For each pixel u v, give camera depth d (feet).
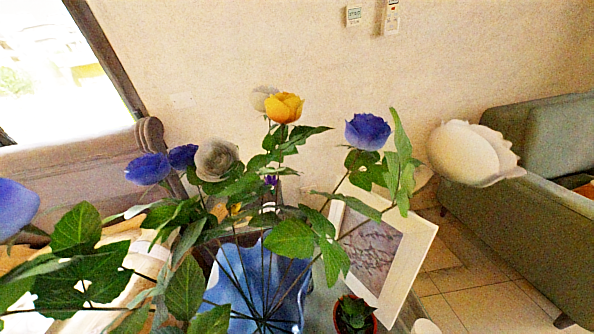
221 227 0.799
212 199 3.705
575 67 3.401
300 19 2.665
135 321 0.575
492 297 3.149
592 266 2.168
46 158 2.799
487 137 0.501
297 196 4.340
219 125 3.327
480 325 2.886
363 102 3.361
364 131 0.813
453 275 3.509
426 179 4.450
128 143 2.800
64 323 1.931
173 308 0.589
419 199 4.776
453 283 3.402
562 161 3.032
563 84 3.548
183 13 2.513
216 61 2.829
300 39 2.787
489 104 3.614
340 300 1.086
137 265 2.450
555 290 2.536
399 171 0.646
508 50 3.143
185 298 0.599
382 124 0.793
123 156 2.898
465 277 3.452
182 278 0.626
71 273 0.603
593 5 2.923
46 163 2.822
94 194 3.134
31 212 0.639
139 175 0.967
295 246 0.583
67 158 2.815
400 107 3.475
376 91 3.283
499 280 3.333
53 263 0.519
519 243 2.861
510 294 3.146
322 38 2.807
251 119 3.327
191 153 1.224
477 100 3.548
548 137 2.915
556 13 2.931
